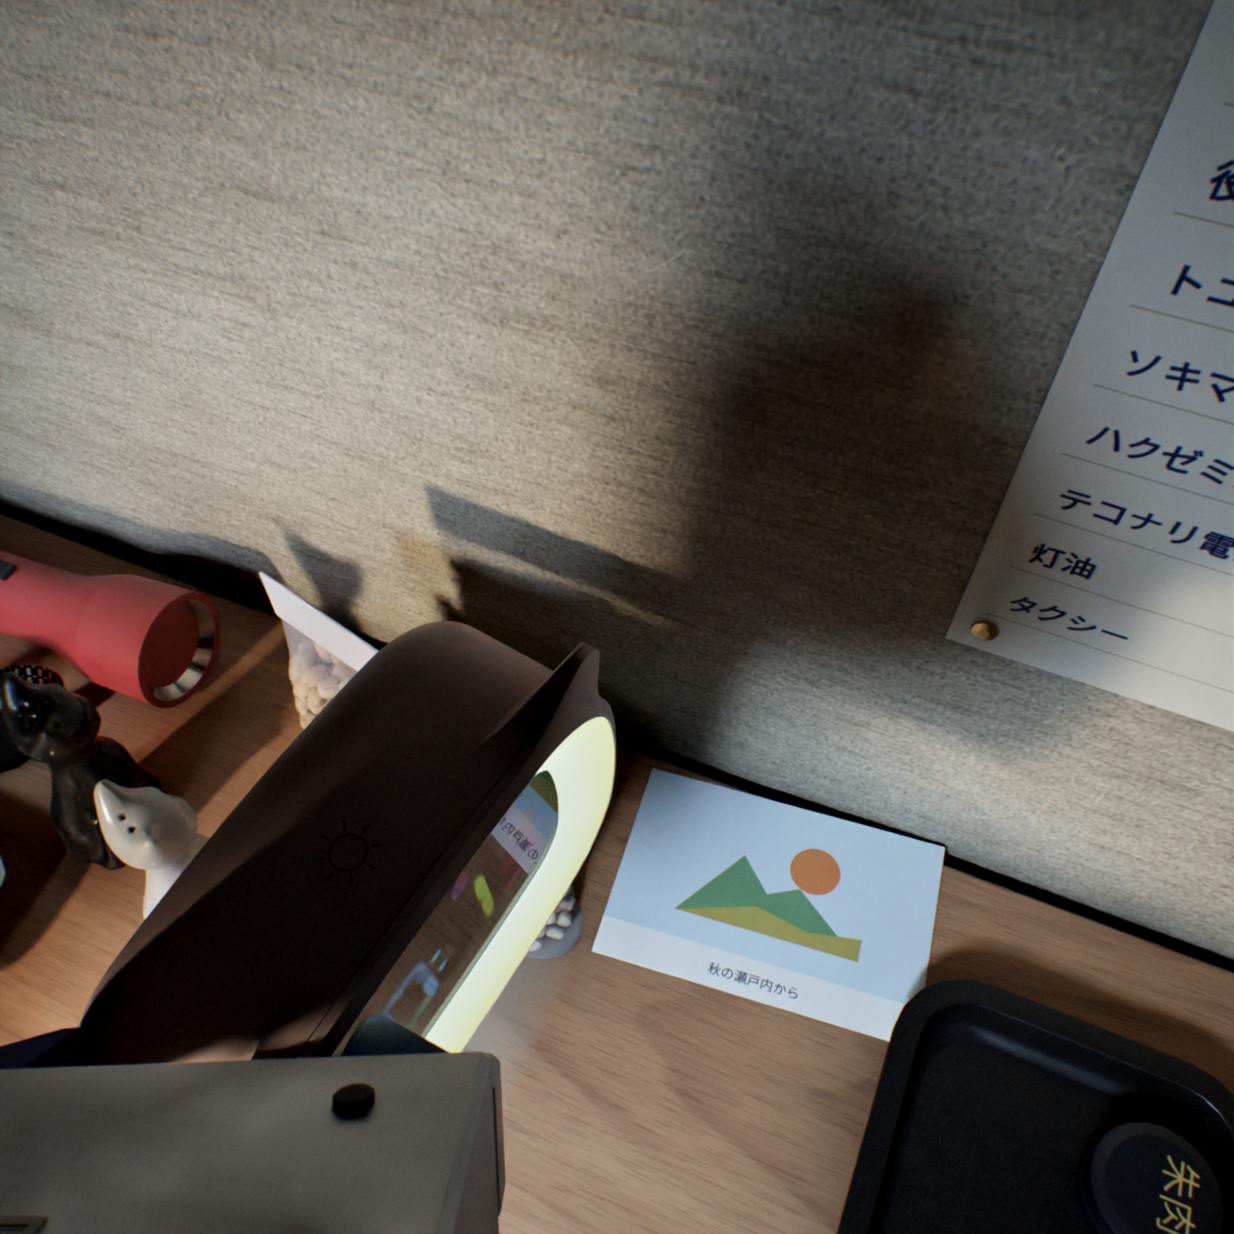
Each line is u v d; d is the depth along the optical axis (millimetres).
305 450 490
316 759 242
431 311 392
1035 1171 438
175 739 557
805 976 487
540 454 427
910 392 335
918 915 504
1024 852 505
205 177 386
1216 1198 416
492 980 317
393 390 434
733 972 488
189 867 234
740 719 516
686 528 426
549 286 361
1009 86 258
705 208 315
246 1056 213
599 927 499
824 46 268
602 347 372
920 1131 446
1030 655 401
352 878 228
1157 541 338
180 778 544
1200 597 347
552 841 317
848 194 294
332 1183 138
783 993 482
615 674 530
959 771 477
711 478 399
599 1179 438
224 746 555
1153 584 351
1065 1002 482
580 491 435
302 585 589
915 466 357
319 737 246
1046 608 380
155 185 399
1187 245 268
